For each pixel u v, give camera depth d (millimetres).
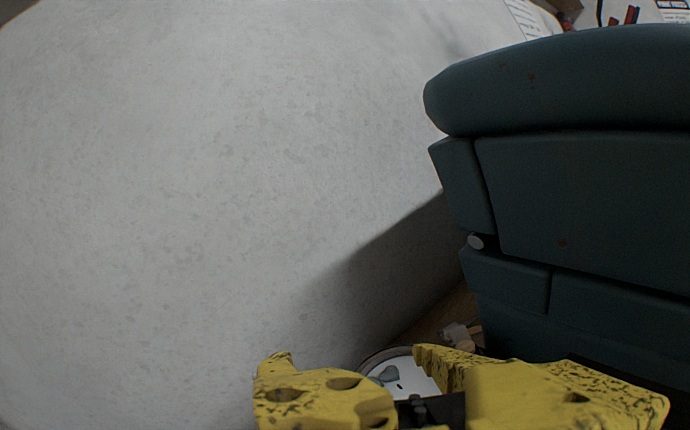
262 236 214
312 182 227
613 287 73
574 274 92
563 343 113
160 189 164
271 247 219
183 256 183
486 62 70
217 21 145
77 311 135
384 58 236
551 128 70
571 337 106
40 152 99
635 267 61
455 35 286
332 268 254
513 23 386
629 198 53
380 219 272
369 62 228
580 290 88
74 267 133
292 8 172
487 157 96
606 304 77
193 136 169
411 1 235
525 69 58
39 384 97
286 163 212
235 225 200
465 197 122
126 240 156
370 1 208
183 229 179
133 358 165
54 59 76
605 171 57
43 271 115
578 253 84
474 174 108
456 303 332
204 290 195
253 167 198
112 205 146
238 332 216
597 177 61
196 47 146
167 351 182
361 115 237
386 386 184
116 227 150
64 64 85
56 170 113
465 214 130
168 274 178
